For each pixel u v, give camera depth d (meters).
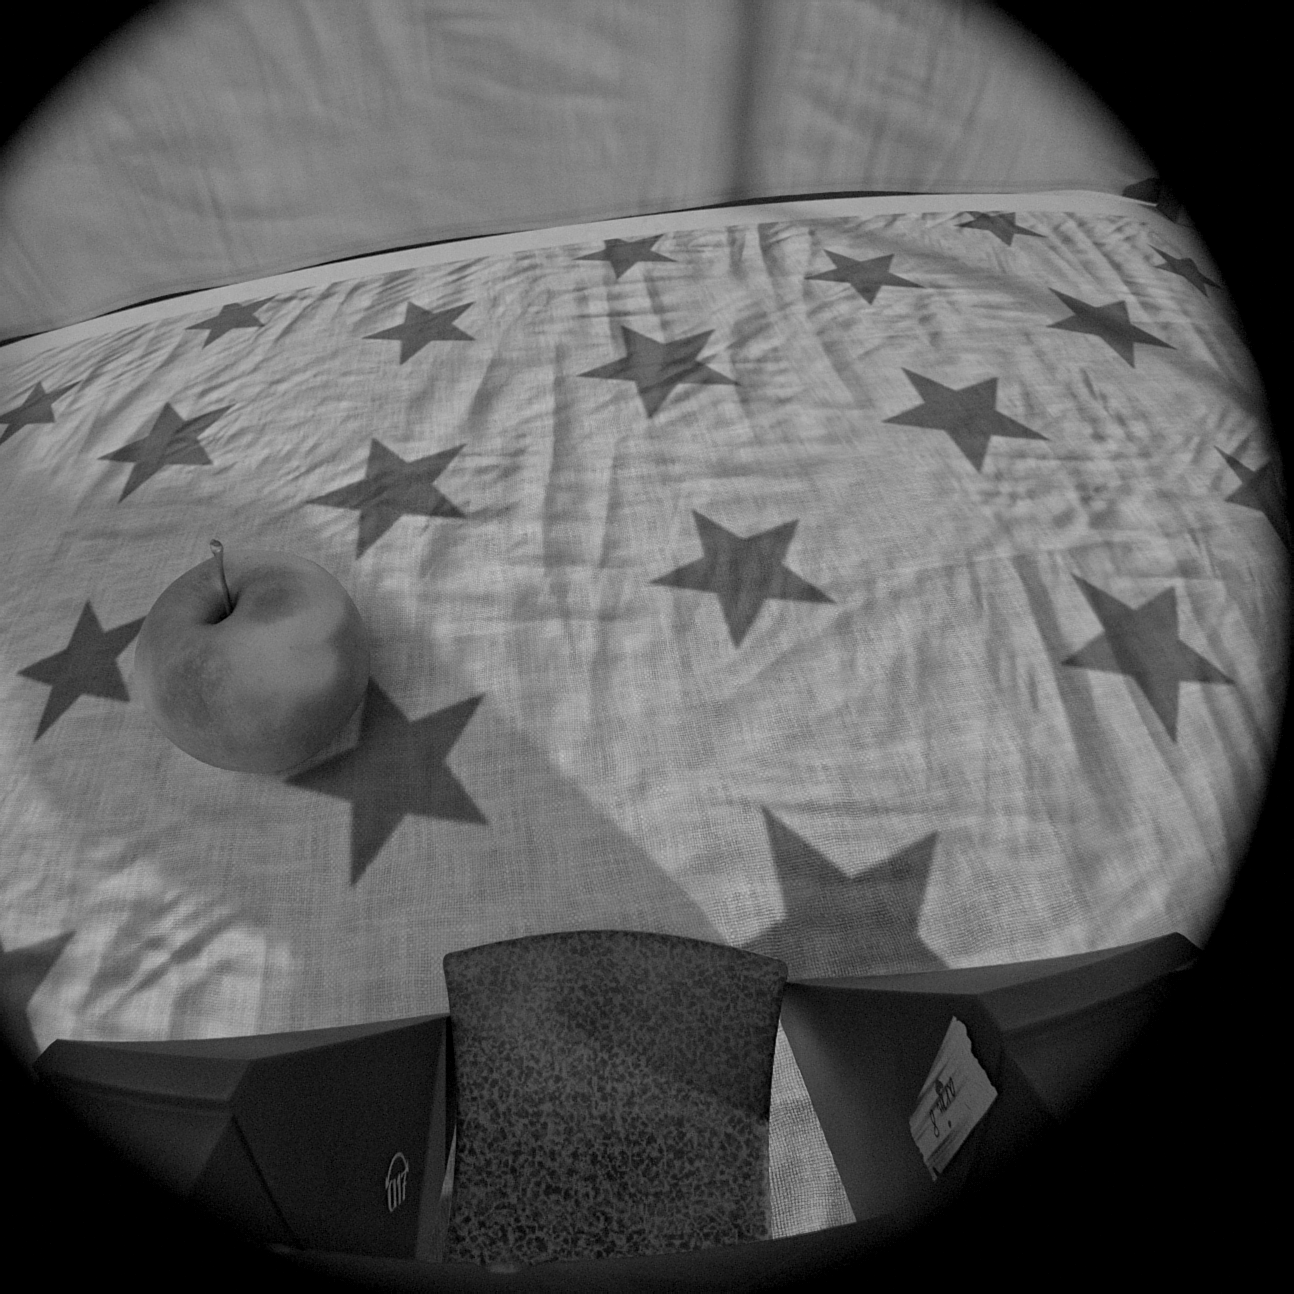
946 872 0.148
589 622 0.202
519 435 0.262
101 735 0.192
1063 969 0.054
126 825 0.173
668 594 0.206
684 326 0.301
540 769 0.174
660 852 0.158
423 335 0.317
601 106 0.333
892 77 0.334
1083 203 0.376
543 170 0.357
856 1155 0.084
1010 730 0.168
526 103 0.327
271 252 0.374
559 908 0.152
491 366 0.294
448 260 0.369
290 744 0.152
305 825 0.170
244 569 0.159
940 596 0.196
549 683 0.190
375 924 0.153
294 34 0.288
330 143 0.335
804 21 0.310
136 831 0.172
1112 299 0.297
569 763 0.175
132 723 0.194
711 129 0.351
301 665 0.148
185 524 0.249
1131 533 0.204
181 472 0.270
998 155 0.363
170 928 0.155
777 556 0.212
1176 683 0.169
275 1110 0.056
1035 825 0.152
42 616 0.226
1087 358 0.266
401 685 0.195
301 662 0.148
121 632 0.217
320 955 0.149
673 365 0.282
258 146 0.327
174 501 0.258
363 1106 0.076
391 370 0.300
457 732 0.183
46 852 0.169
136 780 0.182
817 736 0.173
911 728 0.171
